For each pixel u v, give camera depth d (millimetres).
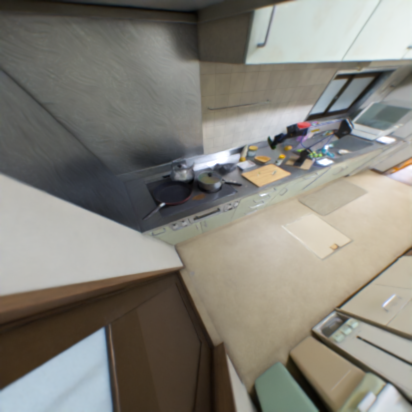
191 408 484
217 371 749
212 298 1158
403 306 842
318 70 887
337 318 1034
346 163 1417
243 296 1167
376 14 469
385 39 568
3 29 373
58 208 316
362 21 469
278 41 419
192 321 958
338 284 1228
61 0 350
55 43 423
